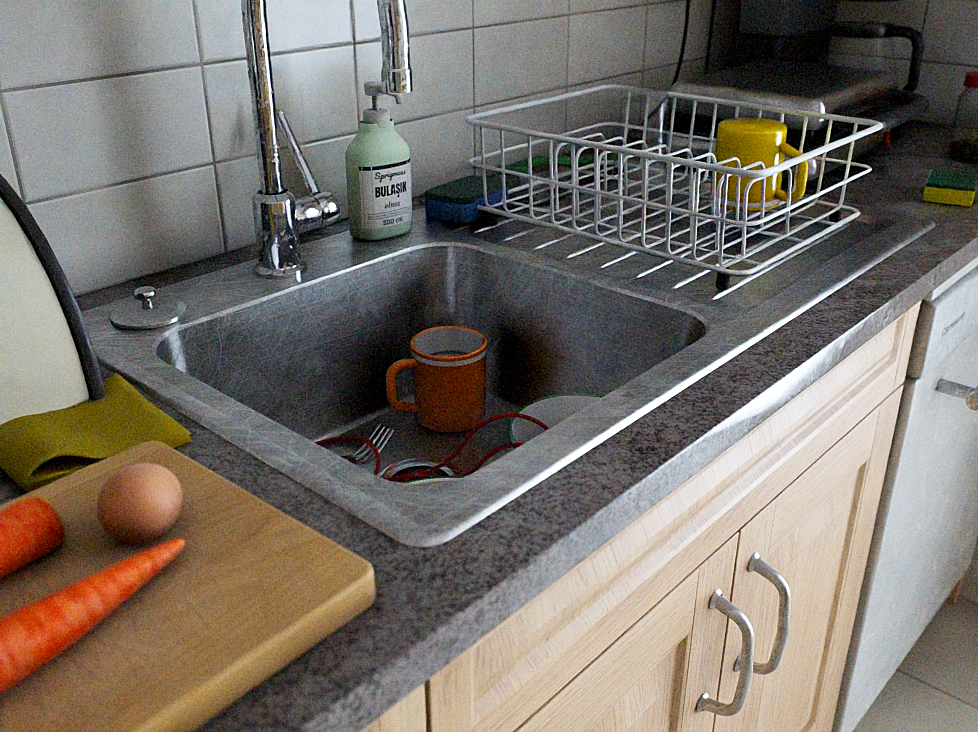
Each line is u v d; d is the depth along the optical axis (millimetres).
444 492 615
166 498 521
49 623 444
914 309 1085
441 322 1096
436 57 1188
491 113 1124
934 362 1157
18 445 643
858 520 1168
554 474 638
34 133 853
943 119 1618
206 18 944
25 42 825
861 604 1293
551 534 577
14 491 622
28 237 699
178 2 917
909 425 1171
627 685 787
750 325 854
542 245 1070
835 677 1314
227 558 522
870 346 1026
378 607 518
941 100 1611
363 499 605
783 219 1080
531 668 660
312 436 1003
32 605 448
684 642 864
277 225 943
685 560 801
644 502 642
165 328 853
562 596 667
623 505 620
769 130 1069
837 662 1298
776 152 1081
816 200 1134
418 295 1072
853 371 994
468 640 528
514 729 662
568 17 1355
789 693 1167
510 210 1108
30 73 835
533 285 1010
